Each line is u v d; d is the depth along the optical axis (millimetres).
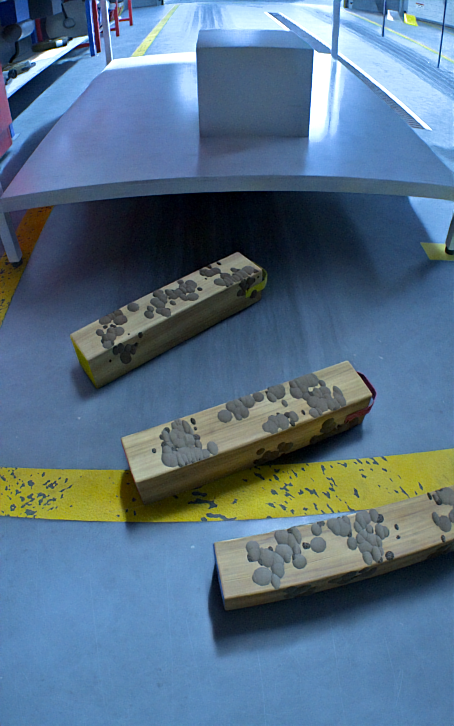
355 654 584
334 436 847
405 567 673
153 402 905
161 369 960
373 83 2479
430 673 546
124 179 1051
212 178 1050
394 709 514
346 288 1119
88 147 1212
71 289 1137
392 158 1139
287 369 954
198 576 681
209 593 662
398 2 6908
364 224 1314
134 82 1705
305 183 1064
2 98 1596
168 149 1163
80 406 900
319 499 764
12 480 786
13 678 545
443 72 3076
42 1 2491
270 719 522
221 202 1394
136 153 1155
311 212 1353
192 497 772
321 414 773
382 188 1068
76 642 599
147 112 1396
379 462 805
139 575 681
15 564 681
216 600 654
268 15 5142
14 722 492
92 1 3013
